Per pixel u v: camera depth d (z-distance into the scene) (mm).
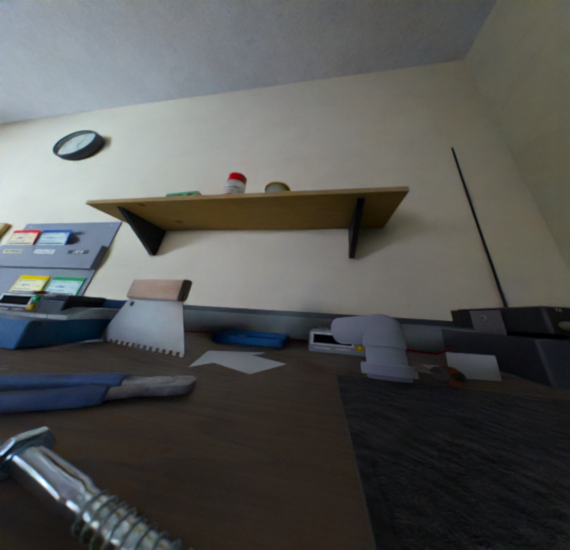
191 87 1107
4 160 1175
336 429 123
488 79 771
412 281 538
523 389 226
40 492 64
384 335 229
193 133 997
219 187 805
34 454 76
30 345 273
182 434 109
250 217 596
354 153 772
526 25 628
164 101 1187
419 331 486
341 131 838
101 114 1239
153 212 603
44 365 206
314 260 607
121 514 57
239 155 871
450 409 154
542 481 87
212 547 59
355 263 584
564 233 506
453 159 689
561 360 243
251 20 837
